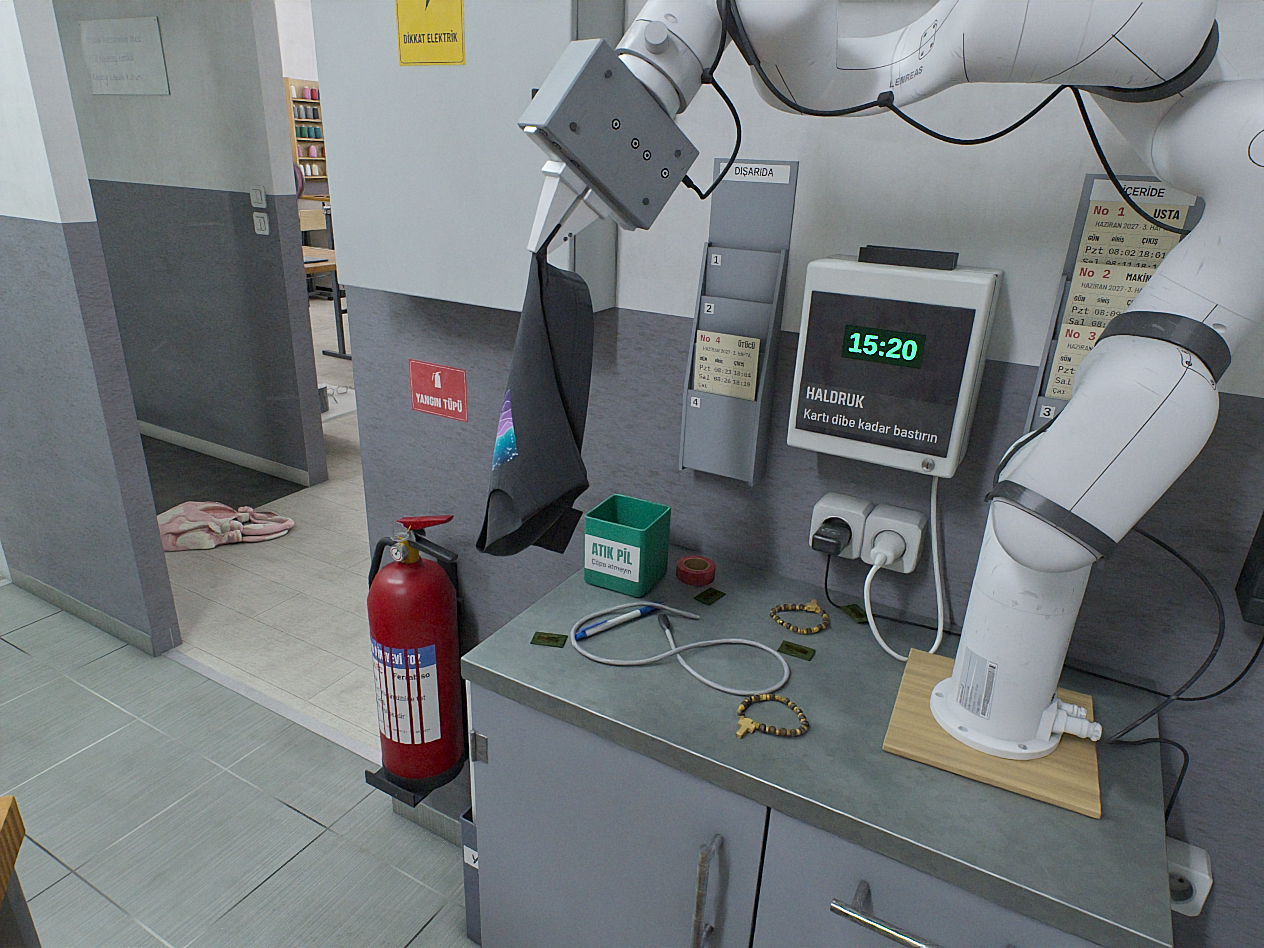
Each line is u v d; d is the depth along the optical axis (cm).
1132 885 66.5
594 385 119.8
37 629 244.2
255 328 336.5
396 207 112.2
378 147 110.5
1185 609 89.9
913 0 84.5
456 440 137.3
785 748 80.4
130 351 388.2
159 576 229.0
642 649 95.4
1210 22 55.7
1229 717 91.1
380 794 187.7
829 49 66.2
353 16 105.7
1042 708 78.8
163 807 181.6
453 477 140.5
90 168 358.3
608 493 124.8
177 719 209.1
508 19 94.9
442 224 109.2
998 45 59.1
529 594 140.3
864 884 74.9
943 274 82.2
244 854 170.6
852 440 91.9
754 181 98.3
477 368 130.0
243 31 288.1
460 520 143.0
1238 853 95.3
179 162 327.4
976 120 85.1
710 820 82.7
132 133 336.3
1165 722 94.7
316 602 264.3
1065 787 75.5
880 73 69.0
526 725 92.3
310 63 746.1
